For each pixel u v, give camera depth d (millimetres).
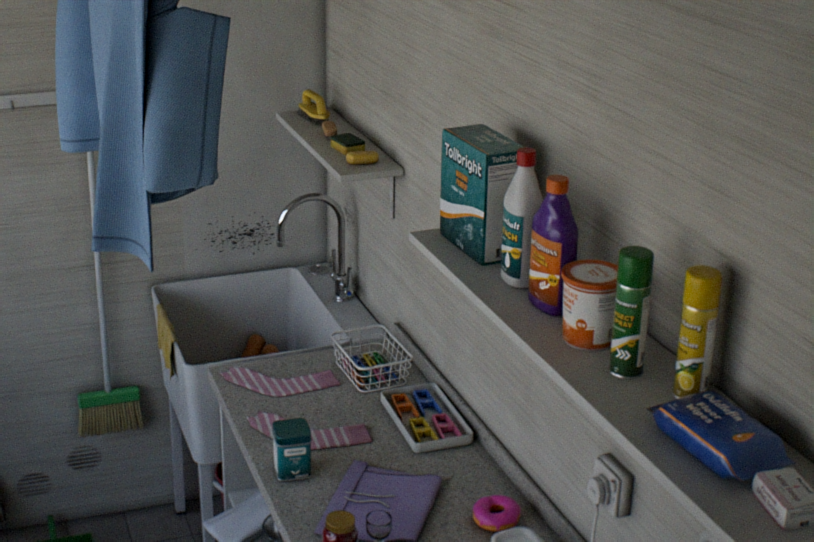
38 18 3314
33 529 3702
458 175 2300
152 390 3726
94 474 3742
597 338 1886
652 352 1884
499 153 2193
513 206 2106
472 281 2178
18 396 3591
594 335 1884
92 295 3580
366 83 3263
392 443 2671
